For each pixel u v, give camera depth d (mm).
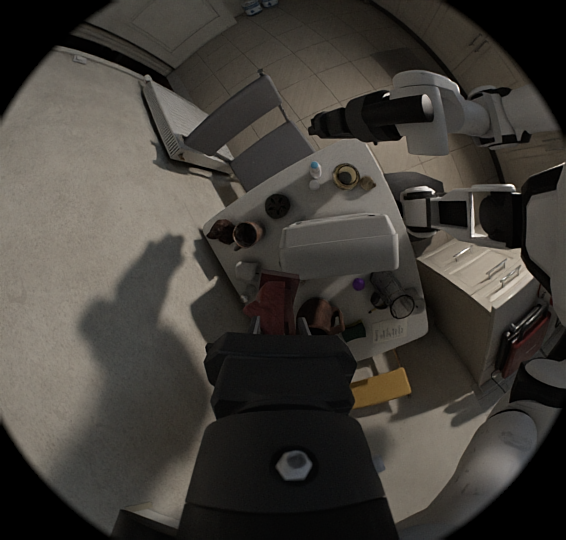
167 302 432
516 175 446
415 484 252
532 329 203
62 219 210
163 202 541
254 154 761
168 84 1060
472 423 310
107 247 316
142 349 314
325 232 347
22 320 93
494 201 223
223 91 1040
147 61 693
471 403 393
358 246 330
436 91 96
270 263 635
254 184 811
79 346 189
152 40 479
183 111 694
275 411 59
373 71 732
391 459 434
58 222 199
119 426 177
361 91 839
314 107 976
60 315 173
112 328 270
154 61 742
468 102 105
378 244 319
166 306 424
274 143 724
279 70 895
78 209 252
